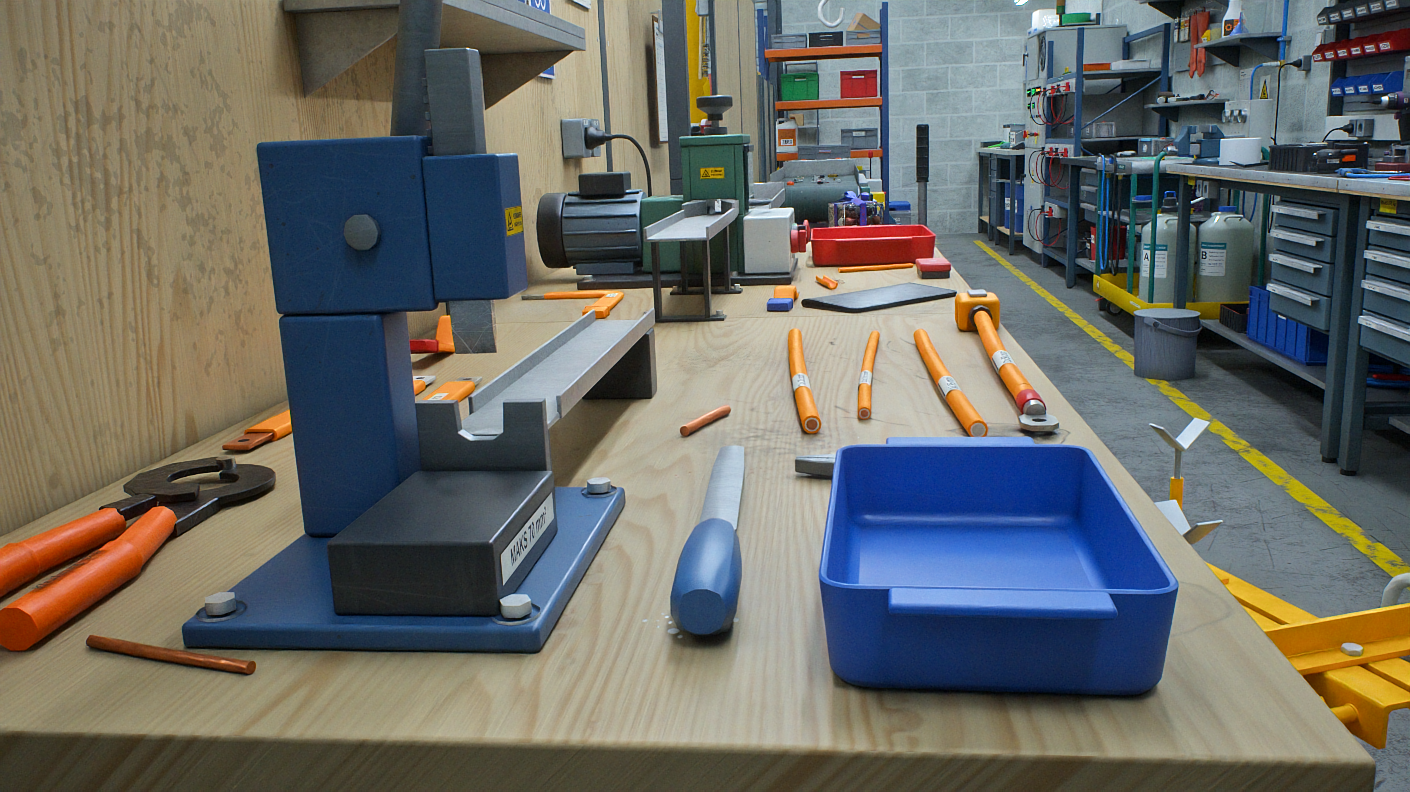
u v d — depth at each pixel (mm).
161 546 632
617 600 531
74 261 741
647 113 2957
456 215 550
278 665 478
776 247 1662
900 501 610
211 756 425
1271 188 4091
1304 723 399
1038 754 387
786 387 968
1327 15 4774
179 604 548
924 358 1025
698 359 1109
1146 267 5590
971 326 1197
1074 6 10696
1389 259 3133
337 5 1013
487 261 553
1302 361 4212
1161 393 4684
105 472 769
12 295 685
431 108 552
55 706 449
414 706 437
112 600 556
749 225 1660
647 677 453
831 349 1132
